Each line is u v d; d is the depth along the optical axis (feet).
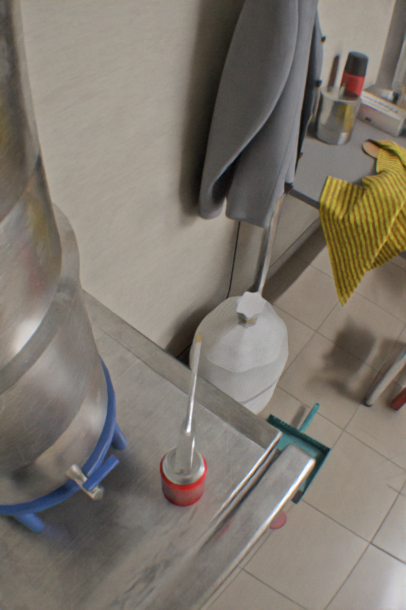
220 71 2.681
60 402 1.050
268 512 1.752
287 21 1.963
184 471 1.451
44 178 0.835
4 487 1.105
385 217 3.247
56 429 1.088
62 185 2.188
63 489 1.347
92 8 1.617
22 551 1.544
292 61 2.206
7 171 0.635
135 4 1.786
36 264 0.820
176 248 3.598
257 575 3.845
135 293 3.452
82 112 1.997
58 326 0.906
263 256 4.655
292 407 5.052
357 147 4.168
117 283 3.162
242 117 2.474
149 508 1.727
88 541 1.612
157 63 2.190
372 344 5.647
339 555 3.973
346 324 5.827
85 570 1.530
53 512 1.673
